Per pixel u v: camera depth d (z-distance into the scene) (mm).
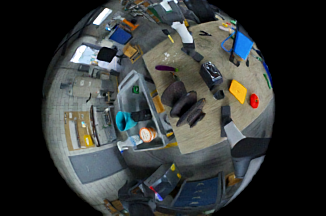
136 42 2018
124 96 879
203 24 321
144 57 703
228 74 324
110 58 1866
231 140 145
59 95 883
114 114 2489
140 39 1920
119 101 867
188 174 1151
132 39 2188
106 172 1493
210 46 361
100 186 941
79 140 1268
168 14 126
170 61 553
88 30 1505
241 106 282
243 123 266
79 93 1560
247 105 247
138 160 1901
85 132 1564
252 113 214
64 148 657
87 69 2085
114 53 1789
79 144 1148
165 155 1456
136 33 2104
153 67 640
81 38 1409
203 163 1026
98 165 1430
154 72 634
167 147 1436
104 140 2078
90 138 1580
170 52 549
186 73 493
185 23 935
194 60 452
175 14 117
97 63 5056
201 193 528
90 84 1741
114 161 1977
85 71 2039
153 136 592
